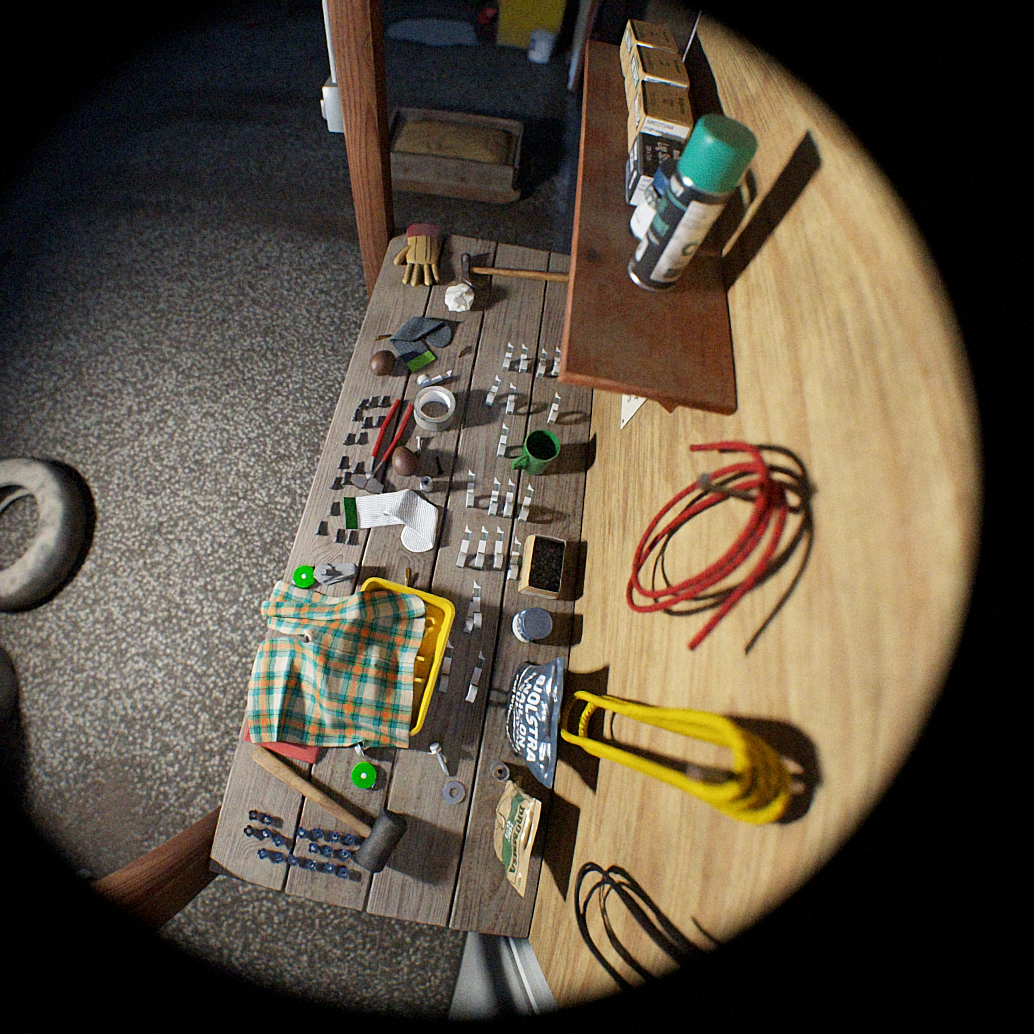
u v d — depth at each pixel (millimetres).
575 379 528
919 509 263
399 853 840
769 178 499
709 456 568
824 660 323
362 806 867
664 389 522
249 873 811
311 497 1088
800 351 418
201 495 1947
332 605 983
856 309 346
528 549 1007
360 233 1369
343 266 2418
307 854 830
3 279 2359
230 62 3206
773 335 467
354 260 2436
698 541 557
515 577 1008
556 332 1283
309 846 827
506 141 2564
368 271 1512
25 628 1710
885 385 308
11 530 1850
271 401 2117
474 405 1192
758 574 368
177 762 1581
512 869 705
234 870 810
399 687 925
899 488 283
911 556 263
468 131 2531
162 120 2899
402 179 2573
